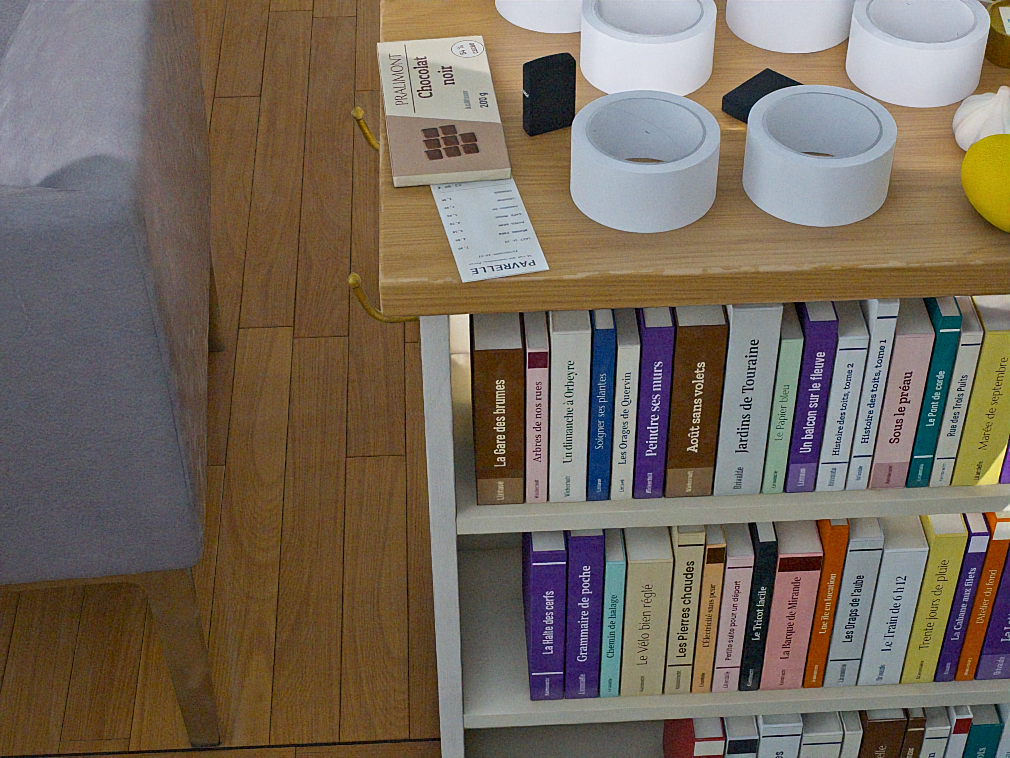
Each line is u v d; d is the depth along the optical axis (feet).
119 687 6.504
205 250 6.429
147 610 6.781
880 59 4.253
